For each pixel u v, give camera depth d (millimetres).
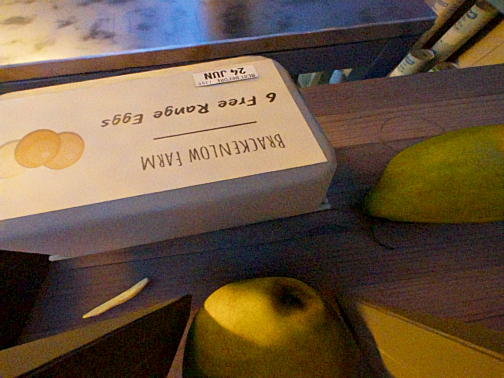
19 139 66
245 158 60
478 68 172
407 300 108
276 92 70
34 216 56
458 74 170
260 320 55
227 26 165
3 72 160
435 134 148
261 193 58
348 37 170
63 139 65
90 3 185
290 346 51
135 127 66
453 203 85
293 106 67
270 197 61
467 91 162
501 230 120
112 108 69
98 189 58
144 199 57
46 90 74
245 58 78
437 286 110
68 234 58
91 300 112
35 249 67
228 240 123
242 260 118
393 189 98
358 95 164
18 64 156
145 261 120
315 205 88
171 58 168
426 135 148
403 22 163
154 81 74
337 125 153
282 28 162
